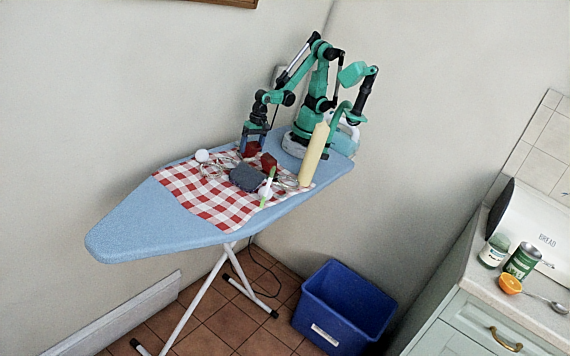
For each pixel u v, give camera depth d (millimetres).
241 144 1206
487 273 1030
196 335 1586
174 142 1189
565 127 1224
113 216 834
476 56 1333
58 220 932
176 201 957
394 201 1689
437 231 1616
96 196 1013
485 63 1323
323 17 1567
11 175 755
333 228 1908
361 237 1835
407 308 1806
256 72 1373
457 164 1490
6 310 910
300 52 1223
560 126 1233
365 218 1794
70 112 811
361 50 1569
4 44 614
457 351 1088
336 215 1876
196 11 976
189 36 1005
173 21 930
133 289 1406
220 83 1231
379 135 1639
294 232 2051
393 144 1616
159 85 1009
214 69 1169
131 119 985
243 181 1090
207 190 1040
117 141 982
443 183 1544
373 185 1723
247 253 2144
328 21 1607
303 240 2034
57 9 665
